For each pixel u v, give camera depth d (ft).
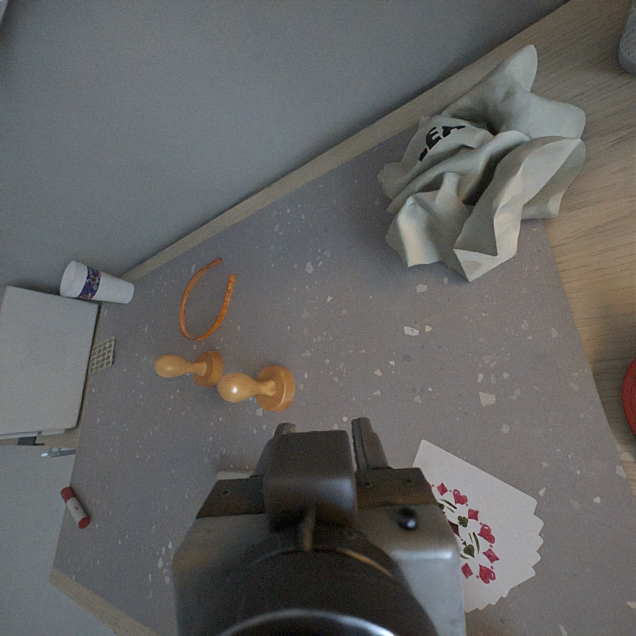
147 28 1.033
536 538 0.709
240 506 0.321
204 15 1.005
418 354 0.965
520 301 0.832
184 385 1.667
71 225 2.037
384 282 1.091
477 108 0.865
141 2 0.972
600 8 0.891
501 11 1.038
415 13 1.026
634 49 0.813
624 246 0.742
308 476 0.270
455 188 0.783
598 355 0.726
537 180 0.774
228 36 1.061
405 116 1.209
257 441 1.275
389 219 1.135
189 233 2.199
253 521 0.294
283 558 0.210
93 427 2.216
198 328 1.707
